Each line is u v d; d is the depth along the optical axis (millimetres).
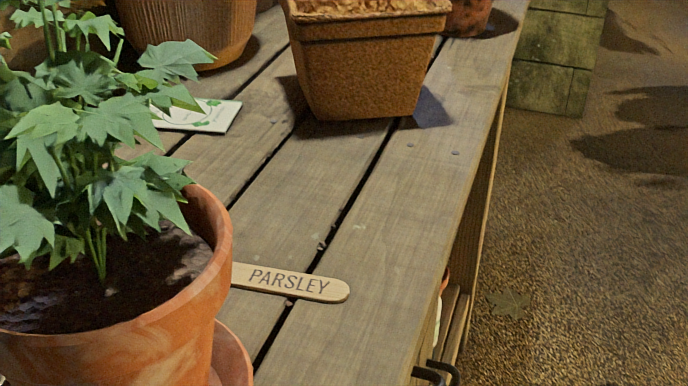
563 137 2492
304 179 630
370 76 691
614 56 3174
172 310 292
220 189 613
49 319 315
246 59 869
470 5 913
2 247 236
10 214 246
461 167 652
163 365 318
